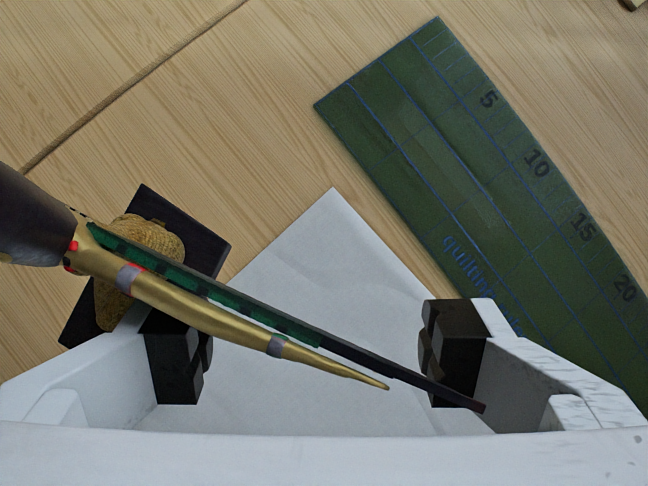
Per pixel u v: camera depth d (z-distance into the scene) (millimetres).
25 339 240
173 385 86
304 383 251
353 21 263
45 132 246
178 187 251
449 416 256
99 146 248
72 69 249
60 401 62
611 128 273
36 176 245
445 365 84
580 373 70
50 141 246
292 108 258
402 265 258
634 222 272
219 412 246
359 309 255
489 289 258
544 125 270
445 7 268
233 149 254
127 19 253
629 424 58
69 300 243
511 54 270
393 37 265
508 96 269
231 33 257
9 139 245
